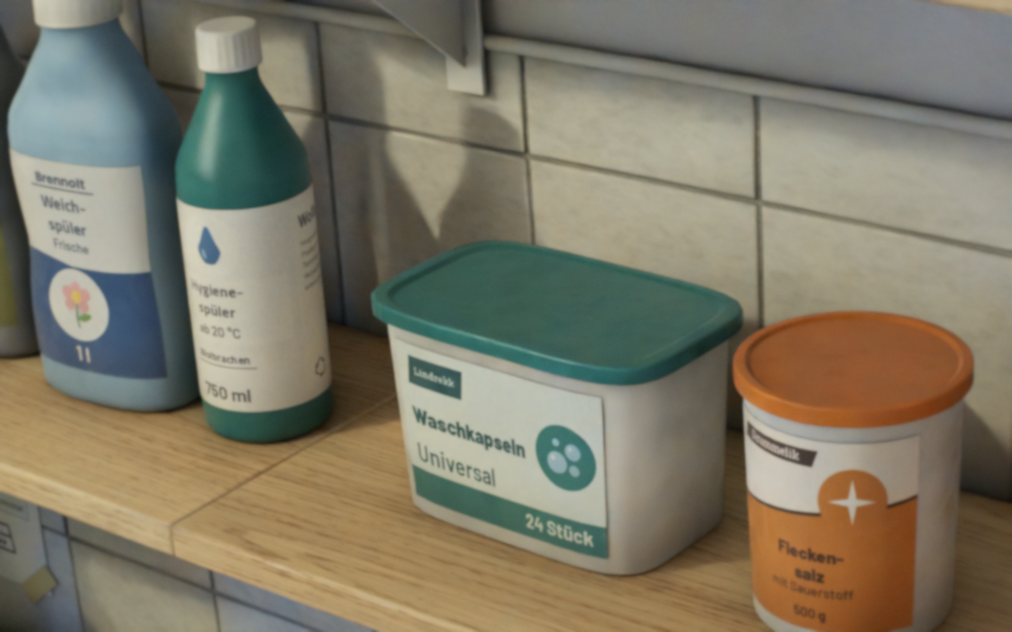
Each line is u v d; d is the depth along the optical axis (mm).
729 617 1112
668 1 1234
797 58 1196
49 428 1349
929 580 1072
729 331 1140
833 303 1231
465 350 1156
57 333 1365
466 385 1164
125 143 1291
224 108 1251
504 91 1319
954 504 1074
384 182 1403
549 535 1167
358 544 1201
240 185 1250
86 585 1749
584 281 1201
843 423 1022
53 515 1742
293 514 1235
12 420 1362
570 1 1274
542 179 1325
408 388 1197
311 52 1402
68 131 1299
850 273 1217
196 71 1470
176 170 1273
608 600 1134
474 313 1171
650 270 1300
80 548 1736
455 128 1352
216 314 1284
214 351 1295
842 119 1186
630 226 1297
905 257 1192
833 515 1047
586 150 1297
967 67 1136
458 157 1359
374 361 1409
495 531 1192
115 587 1726
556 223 1330
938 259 1180
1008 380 1180
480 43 1307
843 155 1193
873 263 1206
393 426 1325
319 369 1314
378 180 1405
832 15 1174
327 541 1206
